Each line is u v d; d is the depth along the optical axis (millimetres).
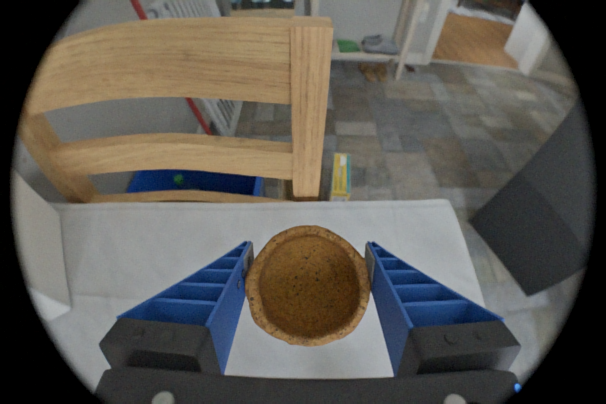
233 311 112
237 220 316
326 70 219
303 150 288
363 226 314
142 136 311
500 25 2832
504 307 937
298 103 244
